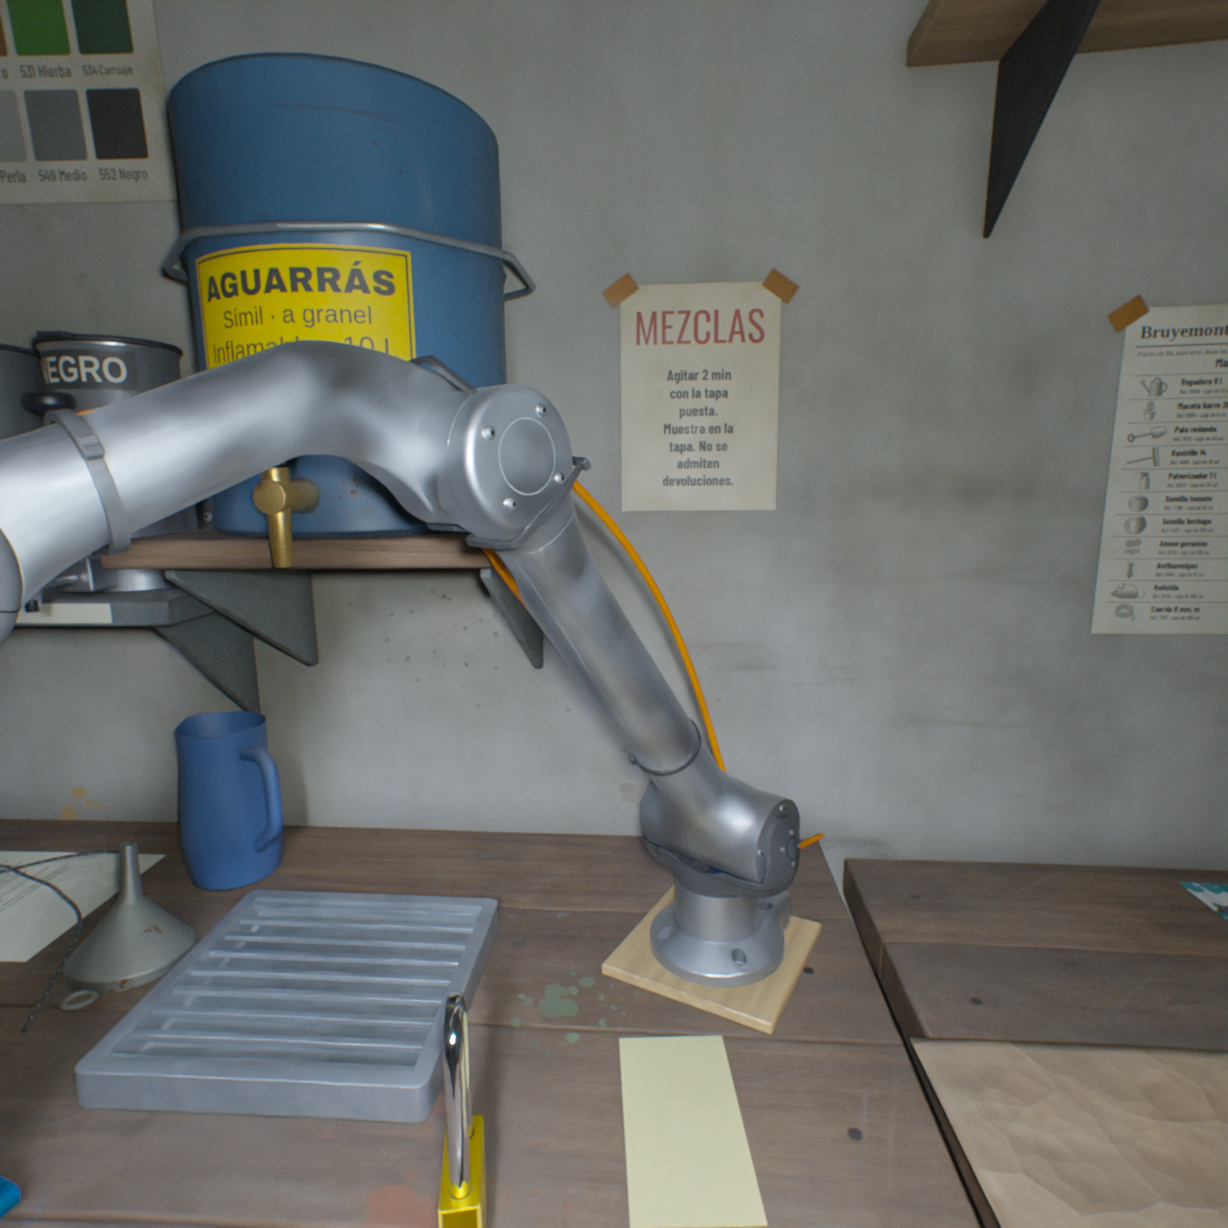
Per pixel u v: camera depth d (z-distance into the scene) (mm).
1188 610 714
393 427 334
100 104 710
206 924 648
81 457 234
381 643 788
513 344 720
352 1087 441
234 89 470
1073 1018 552
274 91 467
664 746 483
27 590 229
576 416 728
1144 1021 550
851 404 705
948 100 652
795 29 651
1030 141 590
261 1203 400
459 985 524
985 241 669
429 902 627
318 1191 406
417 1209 395
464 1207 344
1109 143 648
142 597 630
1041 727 747
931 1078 497
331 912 627
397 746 809
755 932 574
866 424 707
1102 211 658
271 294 490
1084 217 660
